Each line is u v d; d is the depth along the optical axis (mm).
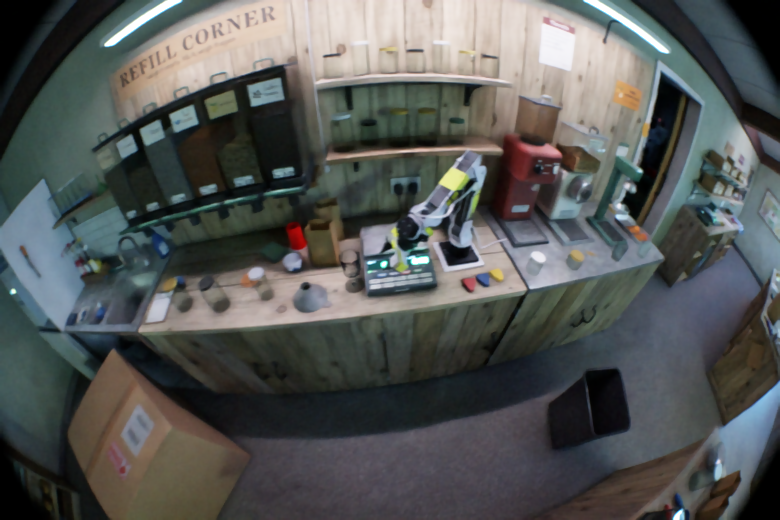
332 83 751
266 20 646
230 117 904
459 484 1159
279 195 939
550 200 1261
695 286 1948
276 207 1271
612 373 1104
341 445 1359
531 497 1022
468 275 1085
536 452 1227
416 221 840
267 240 1295
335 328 1019
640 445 1030
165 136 676
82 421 556
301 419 1468
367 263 1045
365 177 1239
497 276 1053
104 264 1130
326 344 1100
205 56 675
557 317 1292
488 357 1522
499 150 1010
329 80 766
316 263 1133
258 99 679
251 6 581
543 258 1018
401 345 1189
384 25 750
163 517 526
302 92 906
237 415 1447
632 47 711
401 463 1277
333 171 1191
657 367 1420
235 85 811
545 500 985
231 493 1050
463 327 1160
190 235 1274
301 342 1066
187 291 1060
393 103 1000
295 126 793
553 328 1388
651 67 753
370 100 978
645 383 1360
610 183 1158
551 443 1247
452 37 802
